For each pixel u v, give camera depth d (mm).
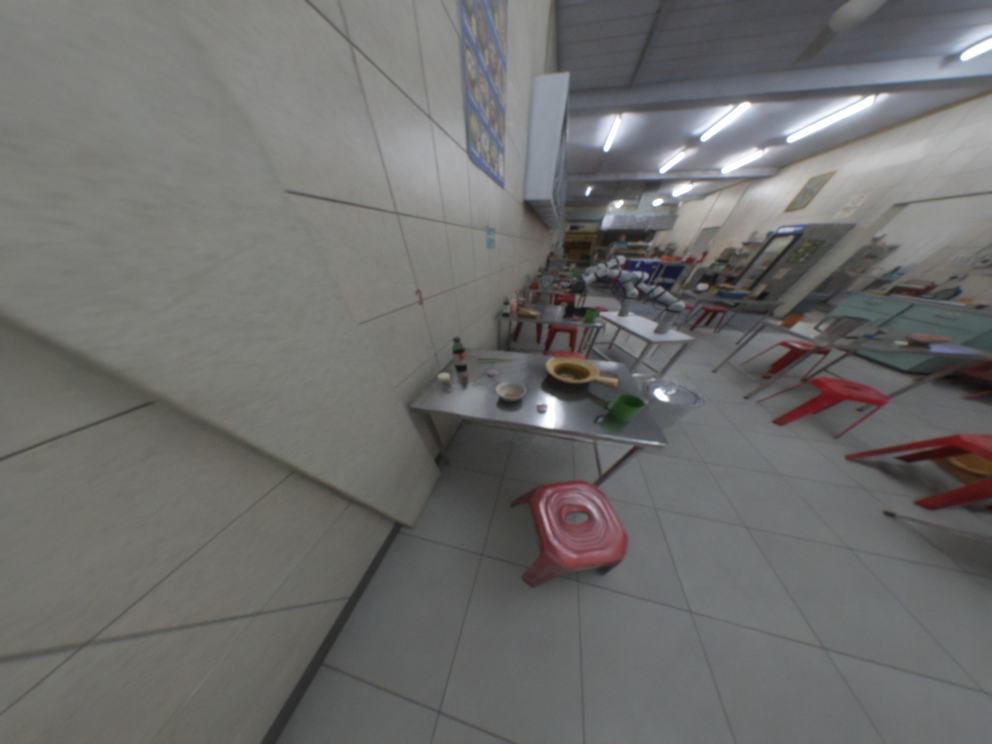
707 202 7063
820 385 1459
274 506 435
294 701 591
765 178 5053
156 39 196
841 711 611
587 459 1320
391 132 514
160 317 228
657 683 645
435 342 935
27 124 158
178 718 358
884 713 610
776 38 1859
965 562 913
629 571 867
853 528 1018
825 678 658
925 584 850
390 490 729
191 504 321
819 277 3658
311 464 430
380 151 498
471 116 831
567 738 570
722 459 1339
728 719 598
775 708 613
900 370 2360
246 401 312
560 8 1661
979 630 748
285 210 309
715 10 1652
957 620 768
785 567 887
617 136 3565
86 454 235
